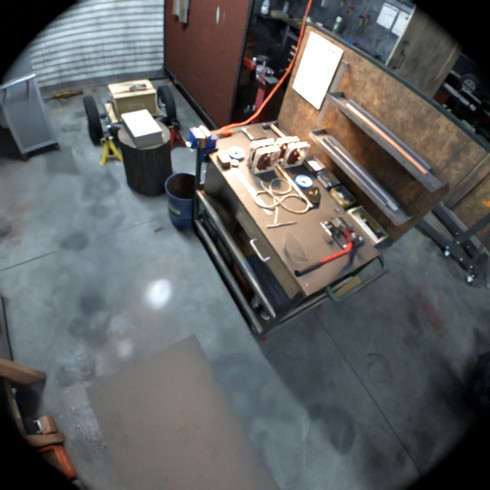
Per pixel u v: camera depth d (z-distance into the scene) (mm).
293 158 1235
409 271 2193
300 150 1325
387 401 1544
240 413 1376
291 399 1464
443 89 2884
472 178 2509
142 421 1259
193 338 1555
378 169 1050
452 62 2282
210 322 1631
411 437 1431
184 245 1907
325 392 1519
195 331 1582
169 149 1916
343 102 1035
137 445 1192
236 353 1556
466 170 761
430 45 1964
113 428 1211
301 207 1133
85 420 1202
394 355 1732
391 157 981
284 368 1558
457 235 2397
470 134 719
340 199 1172
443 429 1477
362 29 2933
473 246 2357
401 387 1610
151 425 1258
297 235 1039
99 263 1701
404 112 872
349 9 2941
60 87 2696
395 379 1635
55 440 1014
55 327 1421
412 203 971
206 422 1318
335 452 1335
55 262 1638
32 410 1155
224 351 1550
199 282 1767
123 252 1781
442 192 856
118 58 2811
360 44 3051
